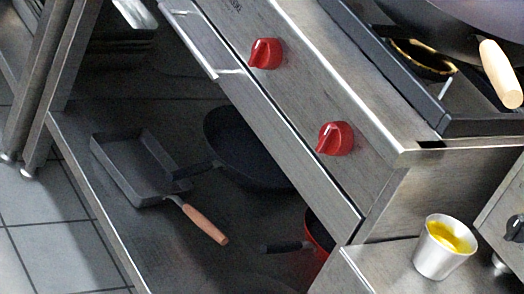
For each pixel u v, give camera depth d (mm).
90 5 1897
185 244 1871
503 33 1467
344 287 1242
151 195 1941
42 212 2081
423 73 1409
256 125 1444
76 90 2148
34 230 2028
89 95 2153
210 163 2001
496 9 1502
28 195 2106
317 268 1976
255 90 1443
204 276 1821
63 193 2157
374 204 1261
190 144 2142
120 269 2040
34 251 1980
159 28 2246
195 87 2358
